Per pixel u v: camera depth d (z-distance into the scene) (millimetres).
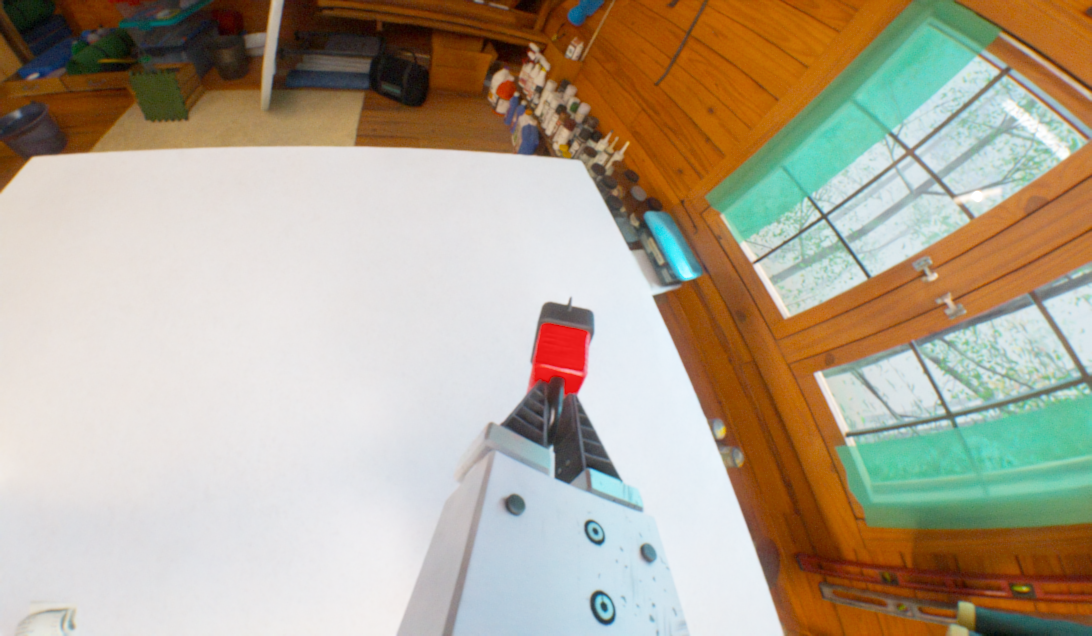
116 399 166
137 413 172
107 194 271
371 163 509
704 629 193
